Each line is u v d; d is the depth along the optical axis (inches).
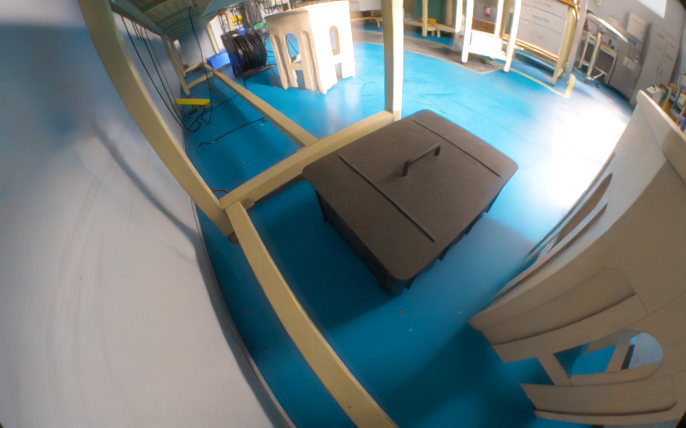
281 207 23.41
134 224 9.98
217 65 81.29
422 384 12.02
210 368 9.00
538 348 7.49
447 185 14.82
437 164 16.19
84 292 4.05
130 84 7.75
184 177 14.00
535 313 7.66
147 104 9.27
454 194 14.27
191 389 6.44
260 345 15.04
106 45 5.18
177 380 6.10
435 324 14.59
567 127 28.37
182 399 5.47
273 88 46.41
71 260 3.98
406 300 16.13
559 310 6.12
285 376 13.45
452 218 13.15
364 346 14.42
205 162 31.31
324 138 22.13
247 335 15.59
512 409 8.82
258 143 31.84
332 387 9.38
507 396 9.67
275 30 32.76
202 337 10.54
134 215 10.40
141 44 25.74
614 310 3.16
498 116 30.60
